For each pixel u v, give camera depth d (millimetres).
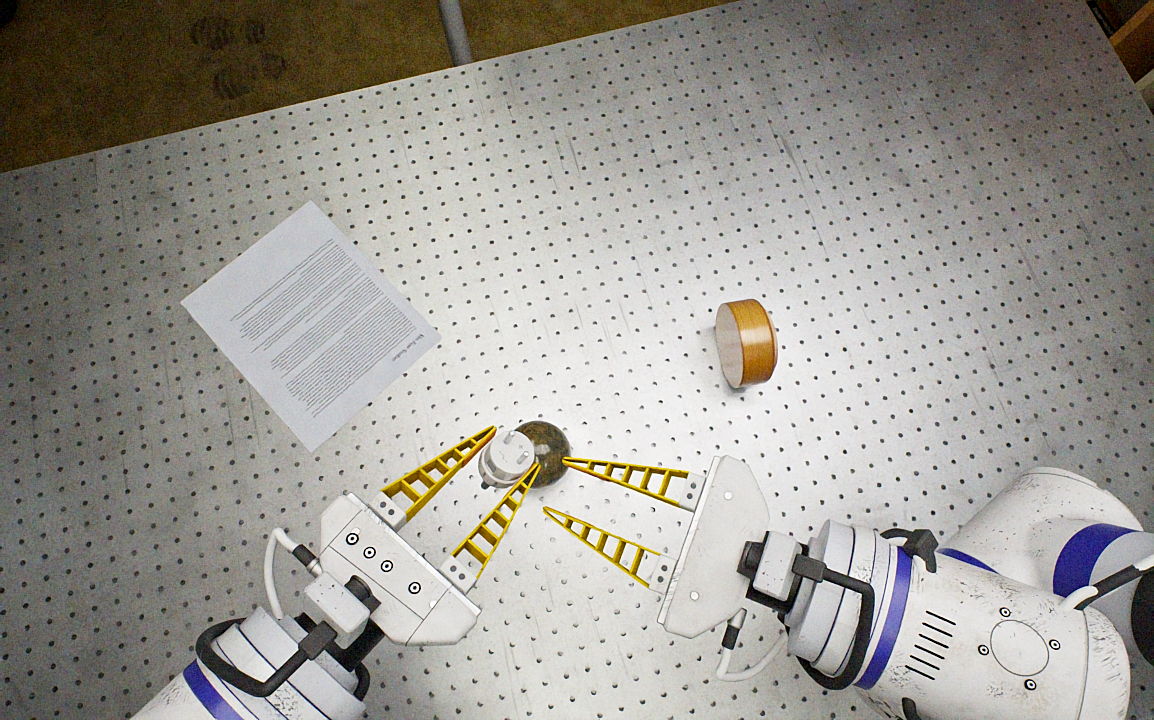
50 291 812
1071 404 795
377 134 876
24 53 1973
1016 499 514
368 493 753
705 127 885
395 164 864
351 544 416
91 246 828
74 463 757
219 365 790
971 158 878
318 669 355
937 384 796
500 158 869
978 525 516
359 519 426
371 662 706
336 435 770
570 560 736
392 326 805
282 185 854
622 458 767
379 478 757
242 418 774
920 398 791
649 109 891
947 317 818
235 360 791
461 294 818
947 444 777
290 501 749
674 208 853
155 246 829
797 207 856
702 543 434
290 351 795
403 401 781
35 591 721
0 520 740
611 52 915
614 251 836
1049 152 882
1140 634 394
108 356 791
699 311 816
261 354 794
